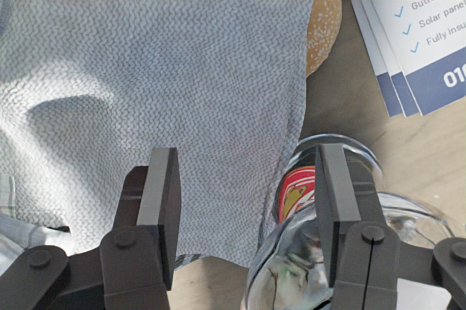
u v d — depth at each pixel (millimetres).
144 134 283
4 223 293
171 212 166
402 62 310
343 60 315
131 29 251
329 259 158
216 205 315
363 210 159
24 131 256
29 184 292
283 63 269
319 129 326
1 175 291
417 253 145
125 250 142
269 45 265
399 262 143
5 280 135
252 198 309
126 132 278
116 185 278
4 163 291
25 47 248
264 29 262
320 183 174
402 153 328
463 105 320
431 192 334
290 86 288
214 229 322
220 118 288
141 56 260
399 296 141
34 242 300
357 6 305
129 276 135
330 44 293
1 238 293
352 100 321
